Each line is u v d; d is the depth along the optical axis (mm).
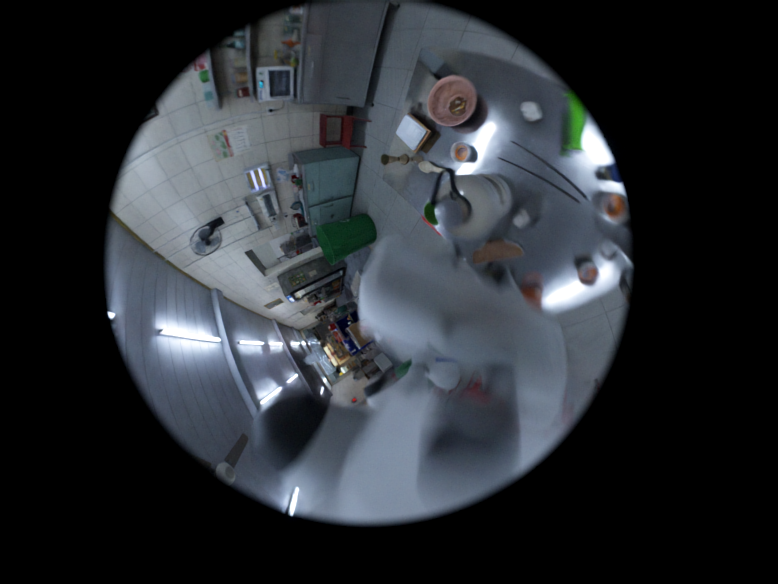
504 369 66
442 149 397
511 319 80
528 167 225
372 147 1561
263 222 2097
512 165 257
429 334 69
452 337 75
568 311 531
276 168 1579
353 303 5462
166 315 916
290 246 7030
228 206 1494
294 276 3579
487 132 263
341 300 7286
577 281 190
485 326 81
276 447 54
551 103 99
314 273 3745
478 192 205
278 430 65
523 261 326
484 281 105
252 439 57
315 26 334
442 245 1405
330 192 1974
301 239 6294
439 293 96
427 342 75
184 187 902
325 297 5286
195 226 1293
